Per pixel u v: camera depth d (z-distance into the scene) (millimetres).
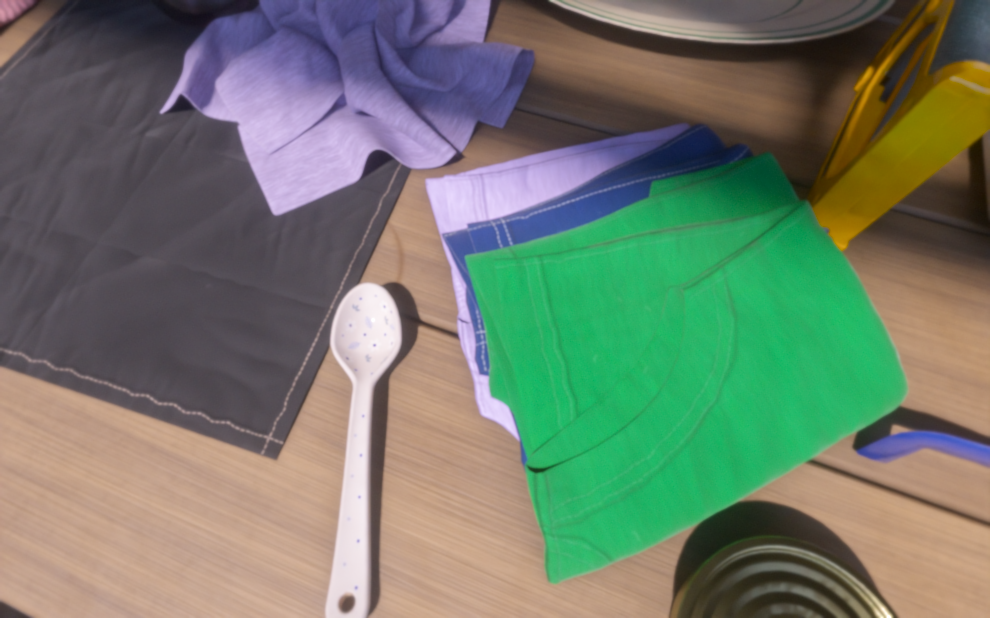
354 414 244
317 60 347
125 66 372
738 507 237
